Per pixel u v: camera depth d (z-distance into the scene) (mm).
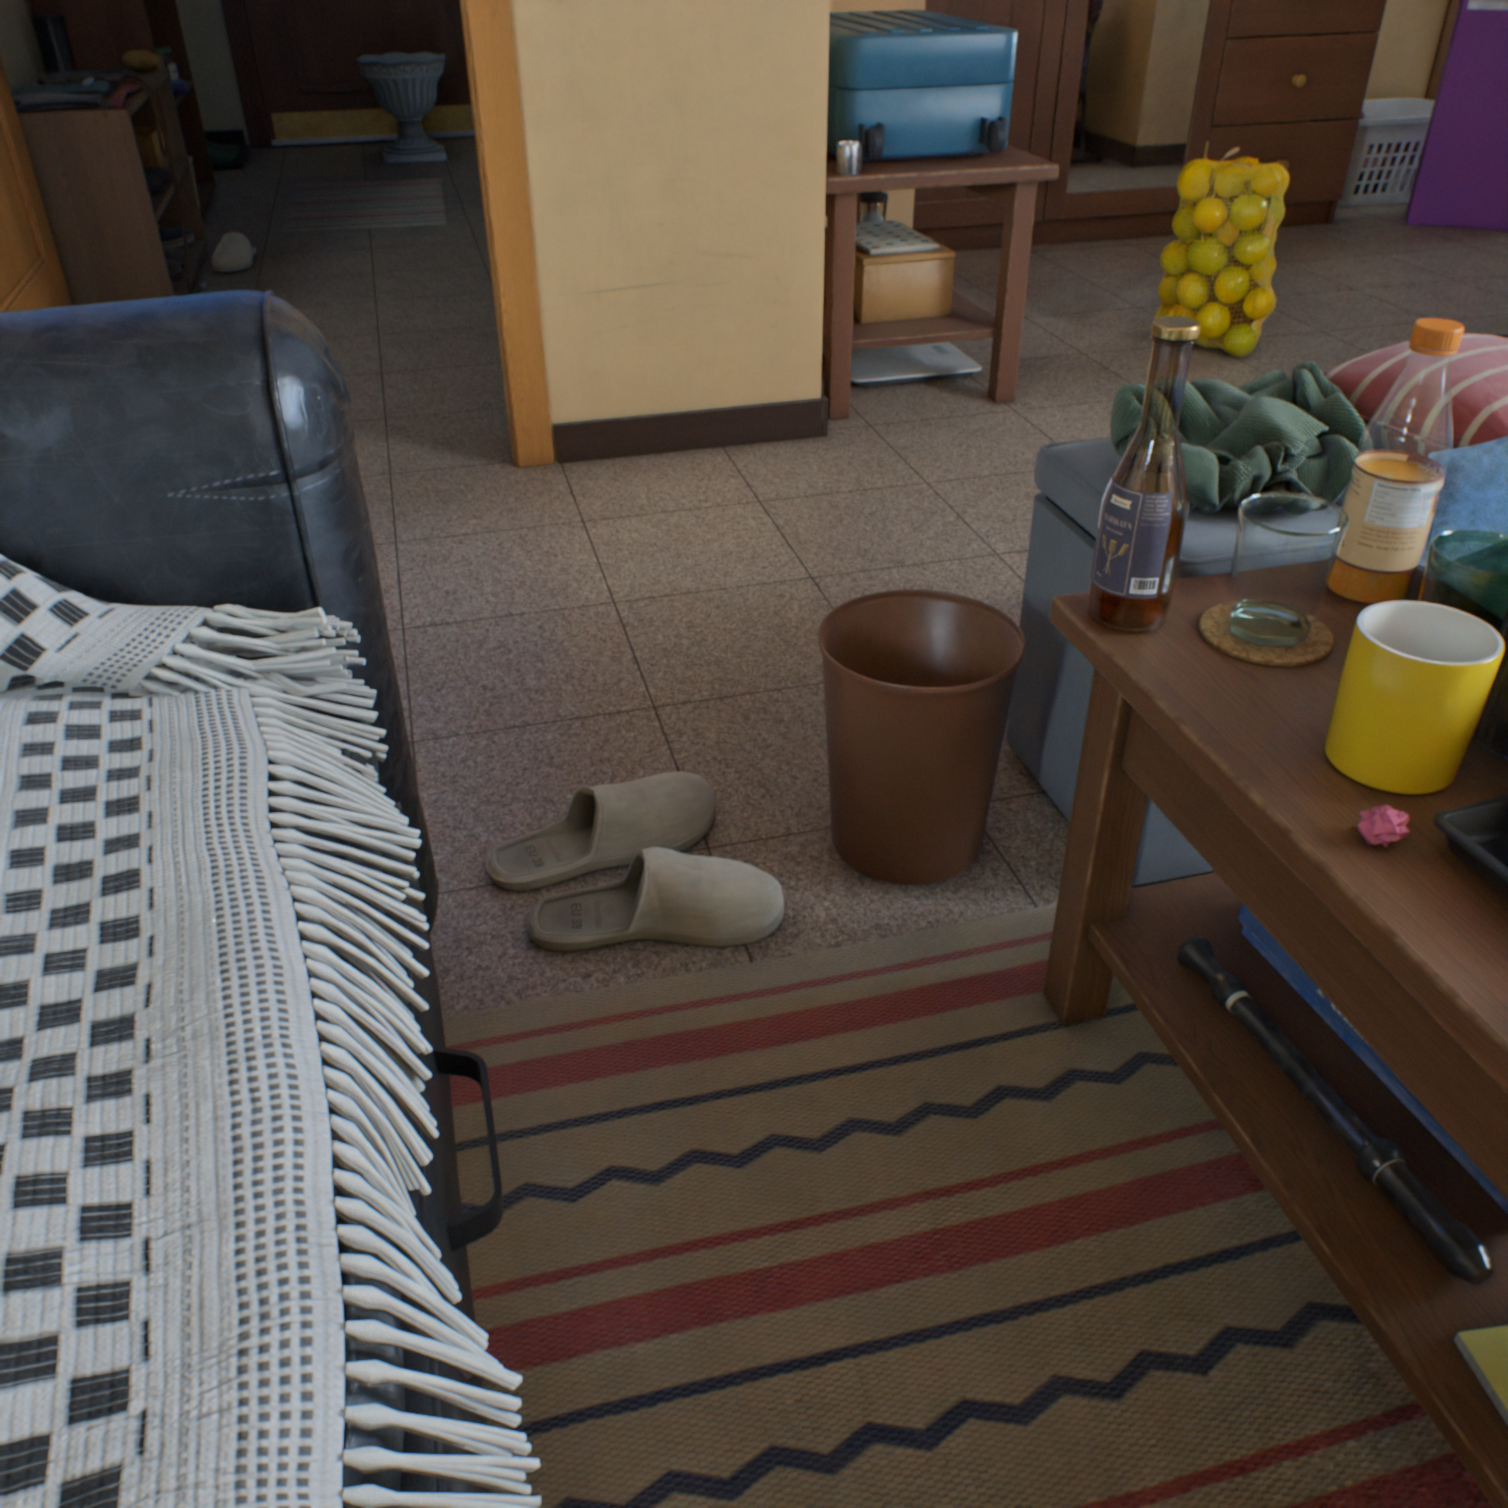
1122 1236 1031
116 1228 542
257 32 5220
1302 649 952
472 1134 1121
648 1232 1038
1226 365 2891
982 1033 1214
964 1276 1002
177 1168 565
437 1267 608
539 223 2212
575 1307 984
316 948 687
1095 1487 870
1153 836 1341
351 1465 486
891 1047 1200
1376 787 810
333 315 3299
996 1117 1131
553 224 2219
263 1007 635
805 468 2405
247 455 910
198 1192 555
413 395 2773
